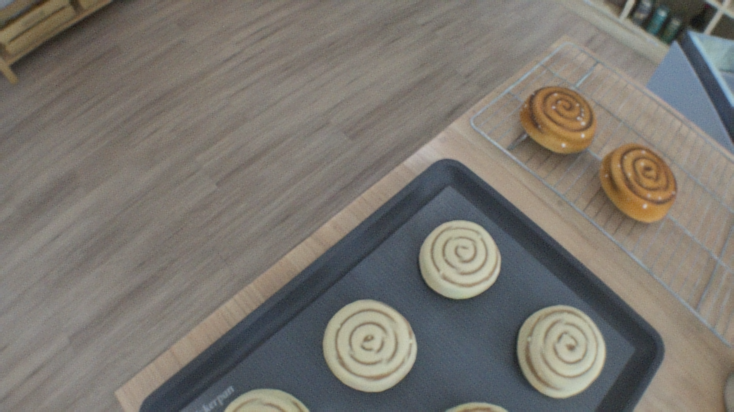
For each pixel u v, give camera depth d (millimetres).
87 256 1385
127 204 1498
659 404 328
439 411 335
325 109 1720
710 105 722
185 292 1322
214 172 1566
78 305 1288
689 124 511
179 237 1426
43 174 1582
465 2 2136
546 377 319
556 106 443
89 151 1638
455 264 371
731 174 466
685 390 332
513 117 509
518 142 485
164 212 1478
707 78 747
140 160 1604
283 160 1589
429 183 447
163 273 1356
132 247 1405
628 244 417
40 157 1632
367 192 454
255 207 1486
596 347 326
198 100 1767
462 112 1709
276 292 379
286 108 1727
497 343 364
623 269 402
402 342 337
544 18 2082
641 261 387
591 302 383
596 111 518
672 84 853
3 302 1280
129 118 1728
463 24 2027
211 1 2182
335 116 1699
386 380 324
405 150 1607
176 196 1513
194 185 1537
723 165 473
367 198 450
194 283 1339
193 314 1284
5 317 1251
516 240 421
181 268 1366
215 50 1943
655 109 523
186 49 1960
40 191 1536
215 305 1301
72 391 1135
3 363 1164
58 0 1838
